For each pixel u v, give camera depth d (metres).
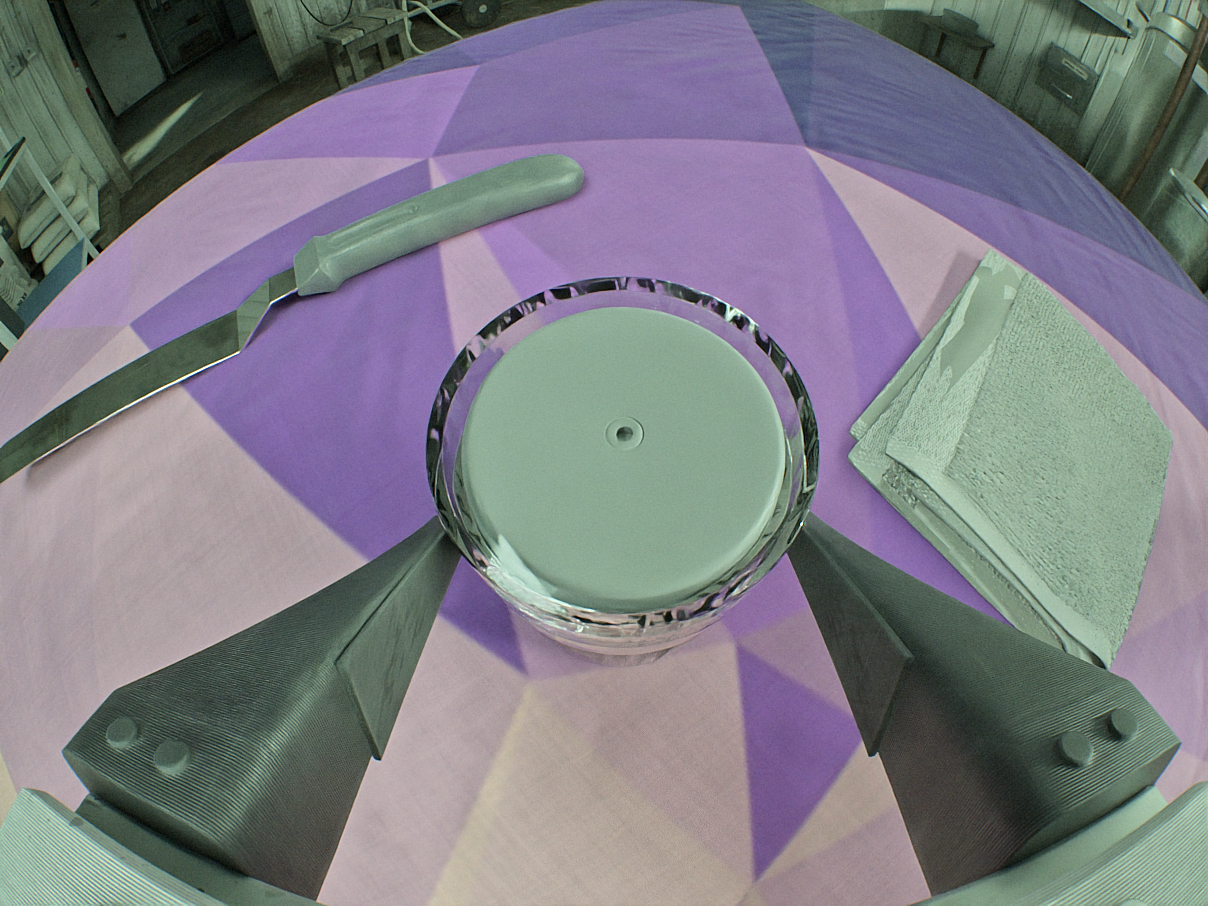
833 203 0.229
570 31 0.335
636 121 0.261
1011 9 1.376
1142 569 0.130
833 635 0.073
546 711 0.137
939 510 0.151
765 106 0.273
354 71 1.801
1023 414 0.160
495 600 0.152
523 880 0.114
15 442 0.156
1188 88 0.229
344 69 1.983
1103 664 0.114
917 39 1.900
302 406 0.184
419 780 0.128
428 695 0.139
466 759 0.131
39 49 0.902
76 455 0.178
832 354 0.188
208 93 2.551
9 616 0.137
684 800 0.125
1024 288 0.189
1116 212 0.258
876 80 0.307
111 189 1.828
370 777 0.127
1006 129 0.293
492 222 0.219
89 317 0.223
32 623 0.138
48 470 0.175
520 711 0.137
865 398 0.179
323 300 0.207
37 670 0.128
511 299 0.202
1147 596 0.136
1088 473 0.149
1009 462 0.152
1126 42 0.919
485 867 0.116
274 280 0.199
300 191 0.249
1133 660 0.125
